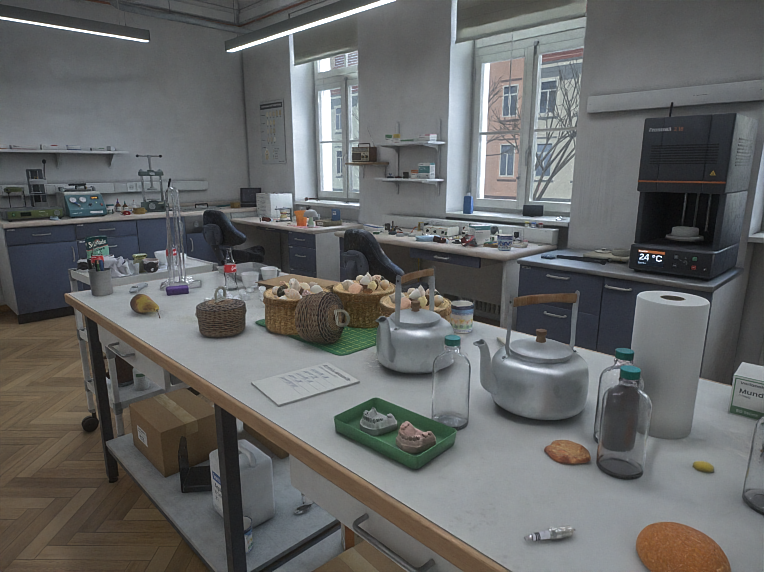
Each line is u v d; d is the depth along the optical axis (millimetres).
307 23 4016
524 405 1010
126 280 2355
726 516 751
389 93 4606
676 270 2629
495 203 4344
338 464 886
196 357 1382
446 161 4275
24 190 4760
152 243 5190
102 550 1866
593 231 3487
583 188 3488
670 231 2965
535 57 3887
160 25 5515
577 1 3356
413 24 4291
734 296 2838
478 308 4351
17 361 3686
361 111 4897
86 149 5216
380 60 4619
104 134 5309
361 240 3008
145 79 5497
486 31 3862
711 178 2456
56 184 5030
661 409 953
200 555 1598
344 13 3733
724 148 2400
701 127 2452
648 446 939
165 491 1868
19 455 2483
